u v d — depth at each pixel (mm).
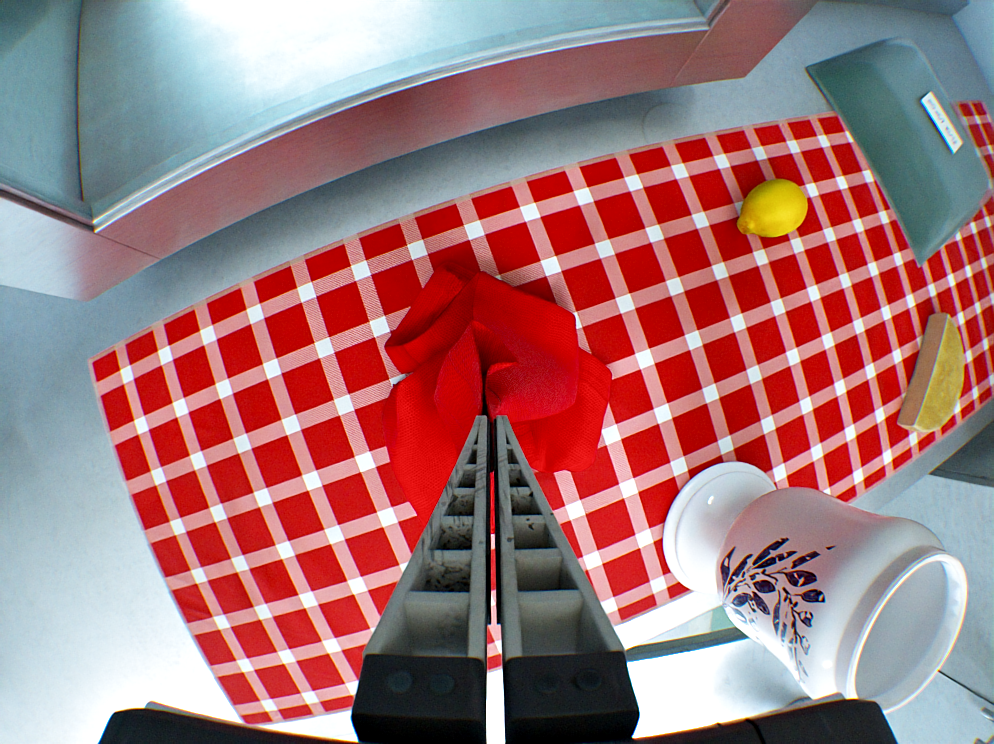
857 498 418
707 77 337
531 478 131
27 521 356
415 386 347
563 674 68
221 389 374
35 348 357
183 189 246
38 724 351
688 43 276
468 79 260
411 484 368
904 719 586
